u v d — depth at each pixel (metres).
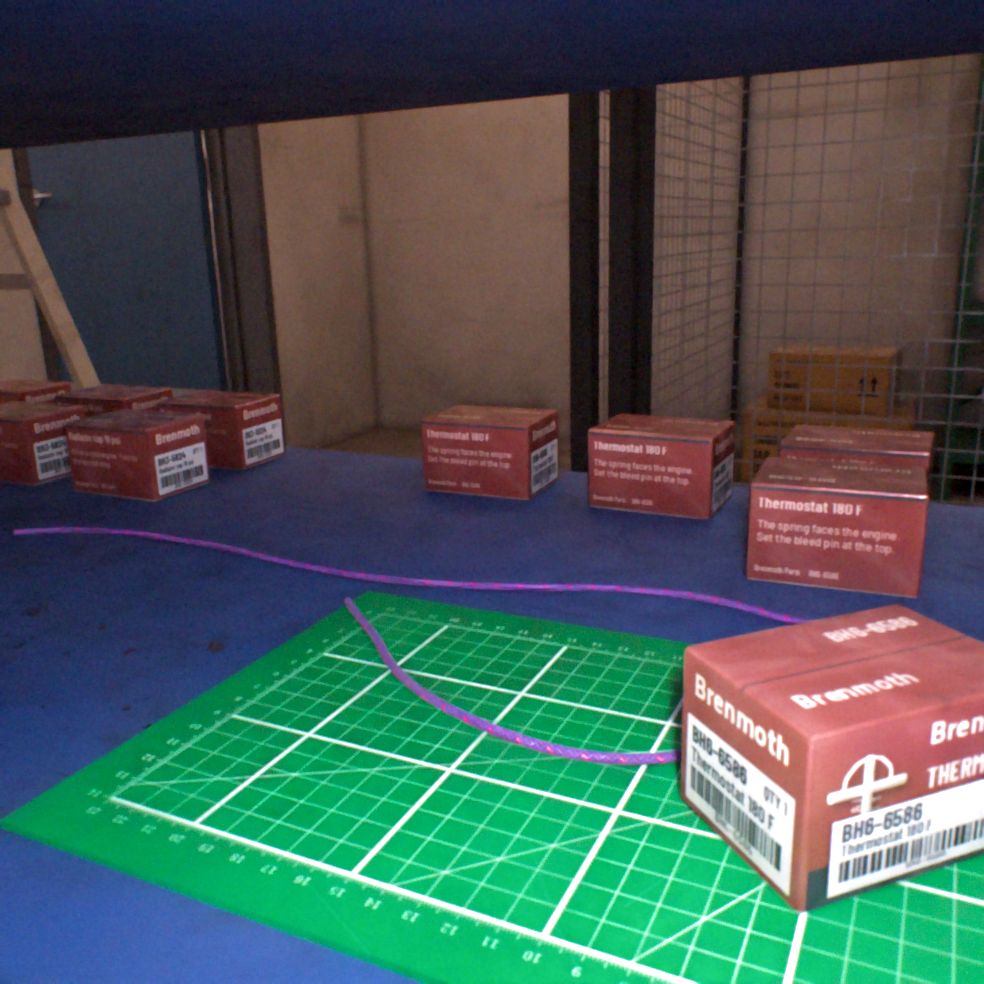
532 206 3.579
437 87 0.509
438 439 0.558
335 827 0.244
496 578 0.424
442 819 0.246
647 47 0.415
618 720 0.293
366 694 0.315
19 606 0.408
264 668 0.336
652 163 1.824
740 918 0.208
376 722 0.296
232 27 0.352
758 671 0.223
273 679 0.327
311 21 0.346
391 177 3.812
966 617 0.367
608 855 0.230
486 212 3.668
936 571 0.416
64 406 0.642
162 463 0.567
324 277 3.698
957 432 3.012
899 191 3.022
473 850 0.233
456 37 0.382
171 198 3.403
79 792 0.263
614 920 0.208
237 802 0.256
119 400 0.670
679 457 0.495
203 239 3.386
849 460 0.458
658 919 0.208
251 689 0.321
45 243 3.741
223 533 0.501
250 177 3.289
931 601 0.383
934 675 0.219
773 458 0.439
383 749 0.280
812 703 0.208
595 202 1.901
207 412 0.635
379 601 0.395
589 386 1.982
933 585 0.400
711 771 0.233
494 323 3.773
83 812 0.254
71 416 0.633
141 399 0.683
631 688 0.313
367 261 3.956
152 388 0.710
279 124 3.376
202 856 0.234
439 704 0.301
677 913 0.210
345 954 0.204
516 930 0.206
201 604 0.404
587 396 1.990
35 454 0.610
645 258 1.875
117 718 0.309
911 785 0.208
